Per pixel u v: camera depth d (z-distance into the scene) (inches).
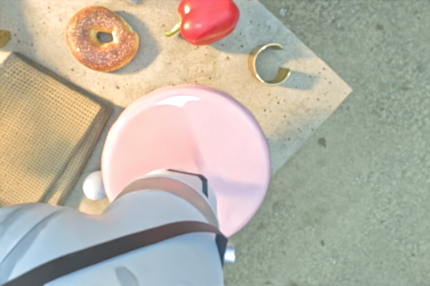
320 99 14.60
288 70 13.26
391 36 45.96
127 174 9.93
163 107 9.63
